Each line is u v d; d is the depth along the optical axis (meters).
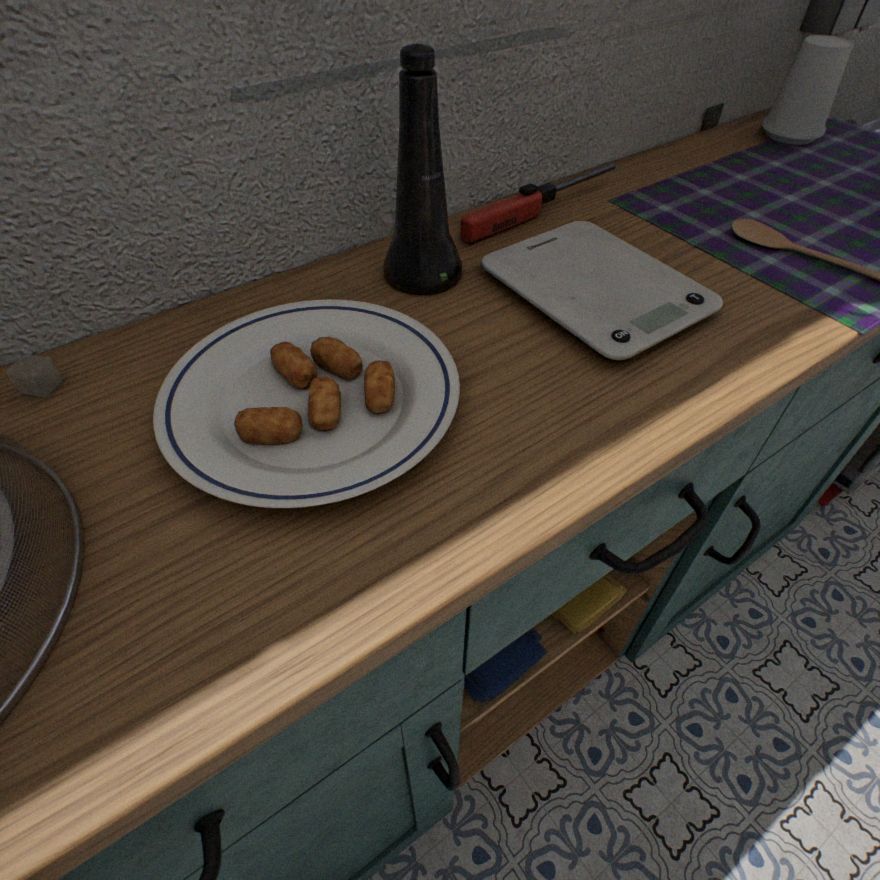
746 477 0.747
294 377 0.519
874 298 0.643
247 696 0.357
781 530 1.318
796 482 1.051
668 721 1.197
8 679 0.363
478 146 0.734
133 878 0.400
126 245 0.566
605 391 0.542
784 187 0.826
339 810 0.625
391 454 0.463
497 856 1.043
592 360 0.572
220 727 0.345
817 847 1.054
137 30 0.472
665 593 0.987
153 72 0.495
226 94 0.537
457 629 0.470
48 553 0.384
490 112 0.713
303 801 0.511
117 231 0.554
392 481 0.470
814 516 1.540
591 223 0.719
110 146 0.509
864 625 1.338
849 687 1.244
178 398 0.503
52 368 0.560
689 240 0.726
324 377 0.508
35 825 0.312
